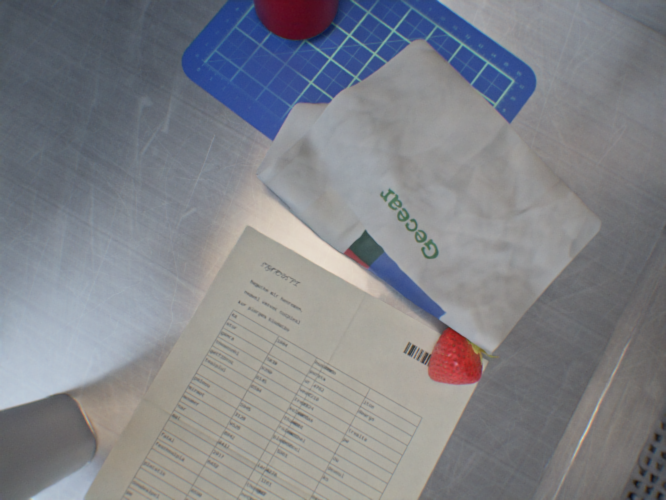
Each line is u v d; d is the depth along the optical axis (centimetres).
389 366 37.8
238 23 40.5
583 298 38.9
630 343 42.1
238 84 39.9
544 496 40.4
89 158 39.0
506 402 37.7
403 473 36.8
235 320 37.8
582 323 38.6
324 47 40.5
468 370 34.3
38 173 38.7
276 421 37.0
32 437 29.6
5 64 39.7
